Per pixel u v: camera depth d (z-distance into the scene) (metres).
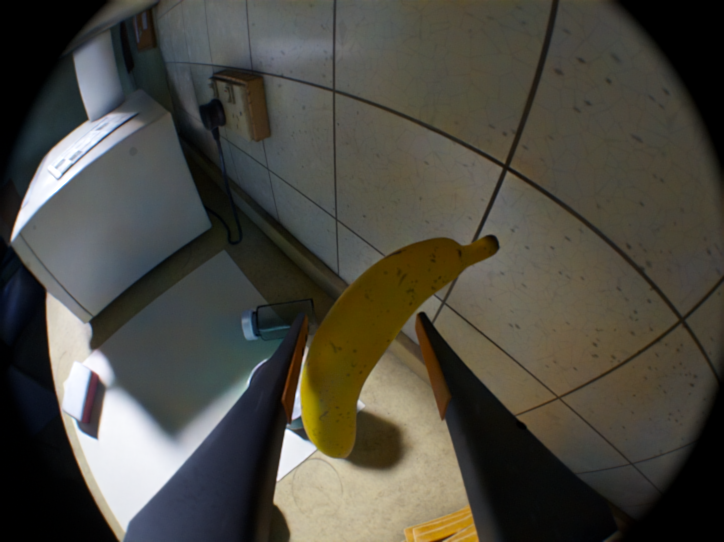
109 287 0.388
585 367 0.171
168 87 0.591
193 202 0.454
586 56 0.071
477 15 0.095
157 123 0.310
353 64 0.174
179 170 0.393
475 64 0.118
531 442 0.065
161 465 0.271
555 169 0.123
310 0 0.150
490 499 0.052
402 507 0.278
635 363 0.129
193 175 0.656
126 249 0.386
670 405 0.104
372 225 0.284
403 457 0.320
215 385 0.359
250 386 0.092
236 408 0.081
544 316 0.184
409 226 0.244
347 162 0.253
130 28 0.743
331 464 0.311
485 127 0.141
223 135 0.450
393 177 0.223
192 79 0.416
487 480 0.058
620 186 0.097
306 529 0.253
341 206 0.305
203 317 0.421
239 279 0.468
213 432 0.070
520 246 0.171
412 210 0.230
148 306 0.422
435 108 0.156
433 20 0.114
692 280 0.076
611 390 0.156
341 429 0.134
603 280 0.131
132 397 0.323
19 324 0.646
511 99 0.118
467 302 0.244
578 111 0.094
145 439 0.289
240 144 0.413
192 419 0.323
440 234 0.222
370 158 0.228
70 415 0.244
